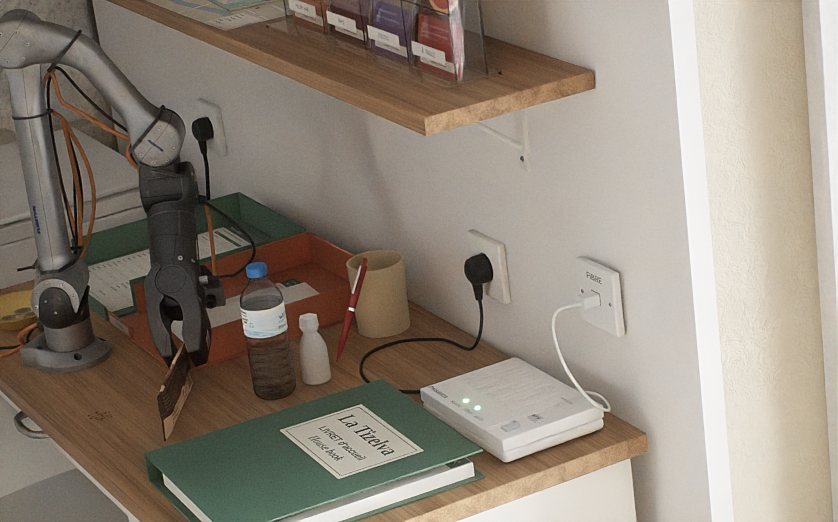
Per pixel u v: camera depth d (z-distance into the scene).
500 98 2.479
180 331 3.098
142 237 3.448
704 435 2.539
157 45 3.789
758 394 2.560
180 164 2.971
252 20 2.948
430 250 3.051
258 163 3.527
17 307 3.276
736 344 2.525
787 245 2.523
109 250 3.427
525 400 2.665
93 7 4.032
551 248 2.740
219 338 2.985
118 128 4.096
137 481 2.677
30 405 2.939
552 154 2.673
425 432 2.615
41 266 3.006
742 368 2.539
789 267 2.533
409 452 2.569
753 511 2.603
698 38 2.389
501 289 2.867
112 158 3.803
